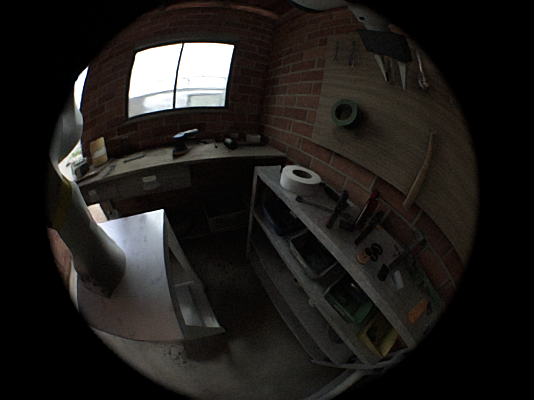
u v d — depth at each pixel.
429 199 0.184
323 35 0.300
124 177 0.441
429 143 0.143
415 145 0.206
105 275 0.102
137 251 0.222
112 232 0.226
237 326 0.608
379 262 0.246
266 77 0.865
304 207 0.422
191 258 1.006
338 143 0.491
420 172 0.195
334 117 0.410
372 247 0.271
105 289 0.089
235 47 0.624
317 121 0.558
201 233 0.988
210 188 1.280
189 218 1.094
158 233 0.289
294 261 0.514
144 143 0.745
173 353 0.266
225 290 0.837
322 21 0.224
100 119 0.366
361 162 0.415
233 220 1.060
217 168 1.201
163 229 0.309
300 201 0.436
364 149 0.391
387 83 0.204
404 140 0.239
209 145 0.825
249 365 0.338
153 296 0.155
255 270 0.942
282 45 0.574
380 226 0.361
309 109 0.613
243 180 1.414
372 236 0.331
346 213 0.410
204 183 1.218
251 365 0.340
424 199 0.203
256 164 1.299
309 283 0.429
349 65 0.294
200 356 0.329
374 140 0.345
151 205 1.040
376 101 0.281
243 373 0.268
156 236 0.279
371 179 0.412
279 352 0.446
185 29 0.302
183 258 0.488
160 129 0.763
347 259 0.265
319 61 0.427
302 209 0.412
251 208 0.775
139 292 0.146
